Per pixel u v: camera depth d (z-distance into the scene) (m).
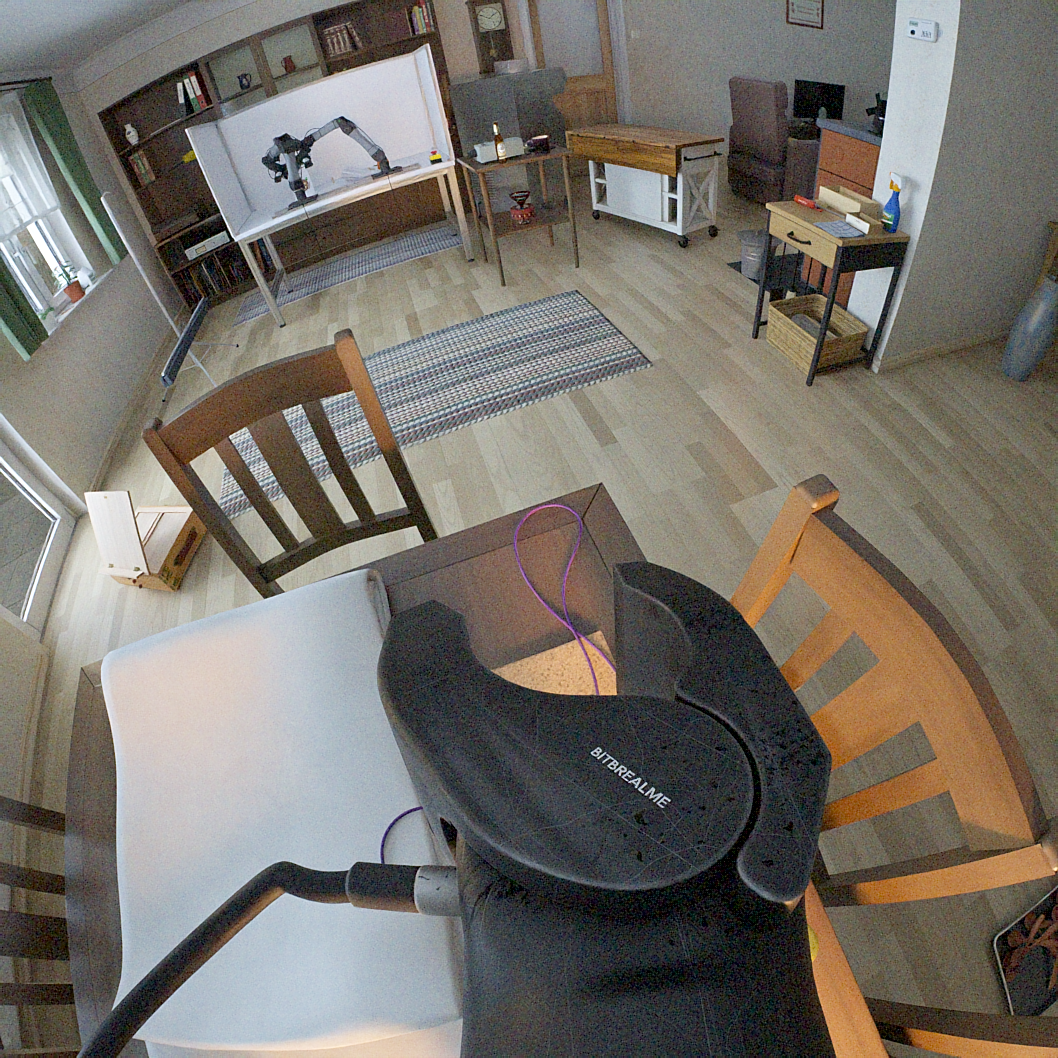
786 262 2.579
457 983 0.297
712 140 2.306
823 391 1.823
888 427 1.657
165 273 3.437
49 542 1.831
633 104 3.643
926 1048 0.225
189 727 0.486
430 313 2.633
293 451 0.809
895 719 0.370
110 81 2.037
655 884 0.057
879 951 0.711
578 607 0.560
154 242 3.212
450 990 0.289
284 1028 0.259
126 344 2.734
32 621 1.572
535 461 1.782
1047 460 1.430
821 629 0.451
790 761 0.072
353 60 2.747
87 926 0.346
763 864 0.056
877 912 0.771
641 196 2.772
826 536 0.398
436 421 2.001
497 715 0.093
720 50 3.294
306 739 0.470
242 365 2.699
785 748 0.075
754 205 3.283
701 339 2.131
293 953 0.325
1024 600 1.132
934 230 1.335
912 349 1.831
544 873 0.062
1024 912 0.629
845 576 0.393
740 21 3.054
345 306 2.922
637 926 0.060
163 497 2.034
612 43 3.177
